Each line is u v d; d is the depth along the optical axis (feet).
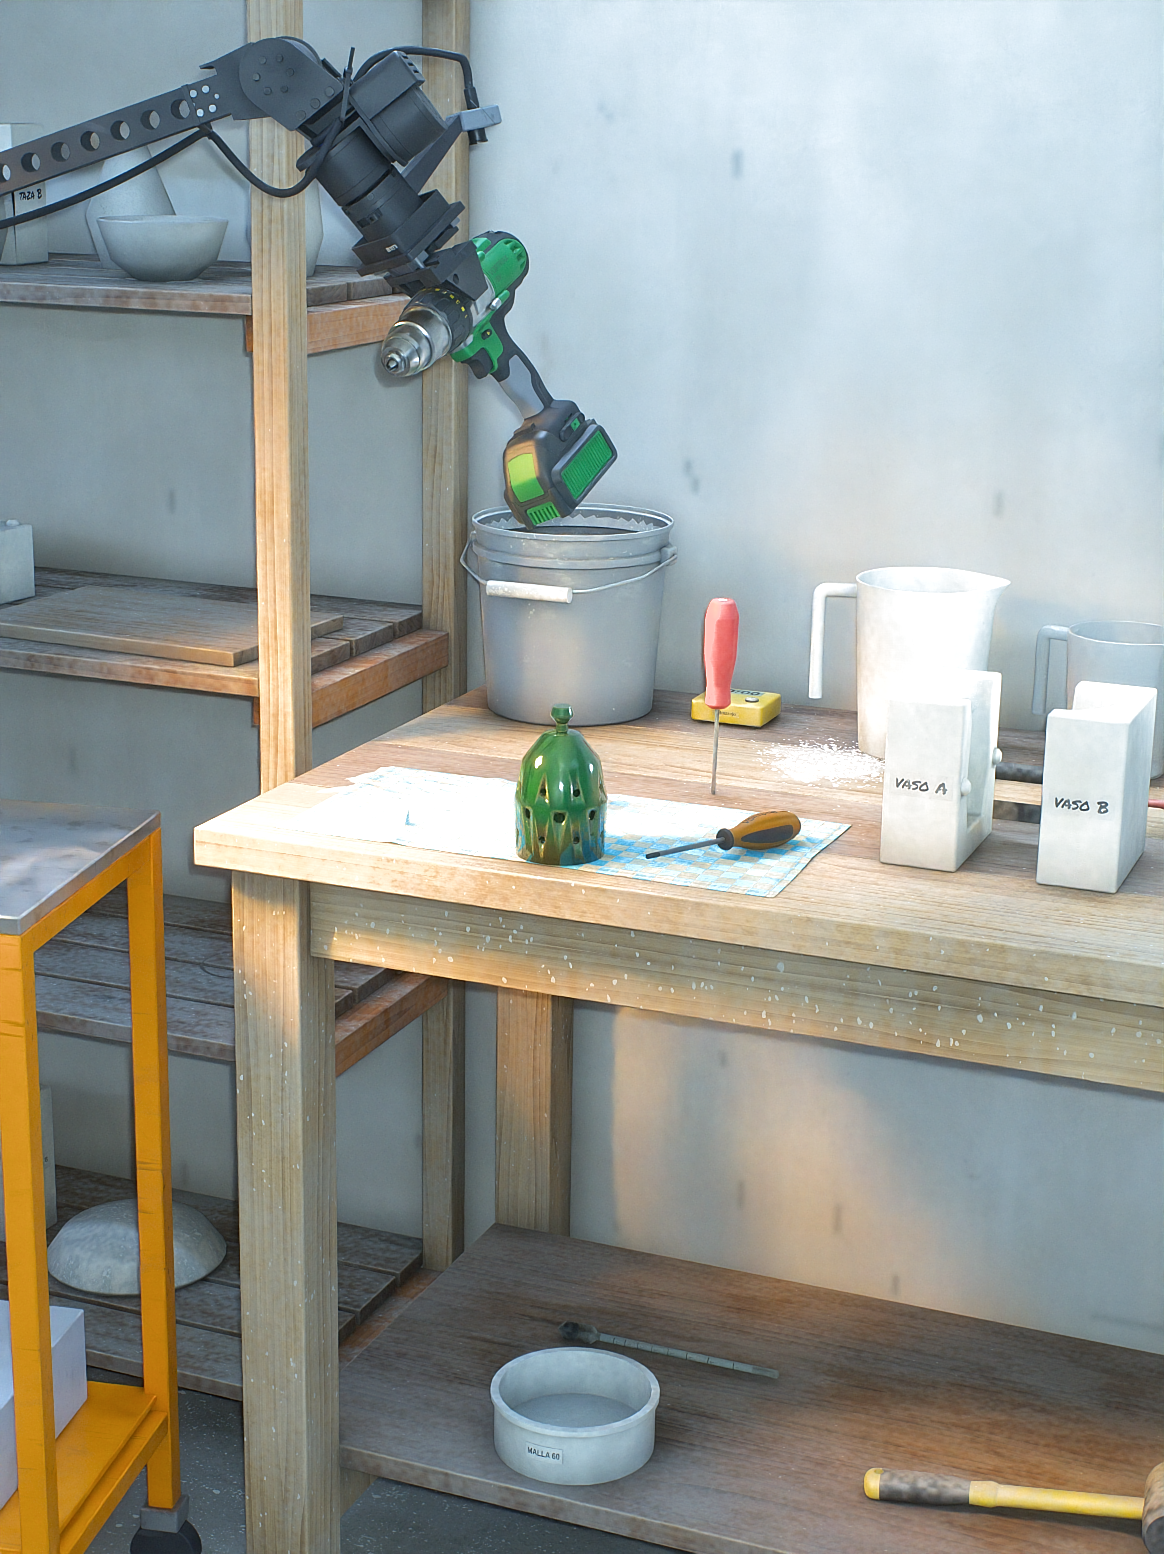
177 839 10.178
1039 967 6.461
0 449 10.046
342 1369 9.237
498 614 8.588
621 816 7.539
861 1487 7.933
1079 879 6.916
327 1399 7.995
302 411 8.025
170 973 9.307
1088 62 8.076
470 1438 8.181
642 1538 7.763
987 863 7.153
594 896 6.908
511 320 9.063
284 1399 7.878
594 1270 9.361
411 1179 10.144
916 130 8.340
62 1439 7.977
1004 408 8.454
